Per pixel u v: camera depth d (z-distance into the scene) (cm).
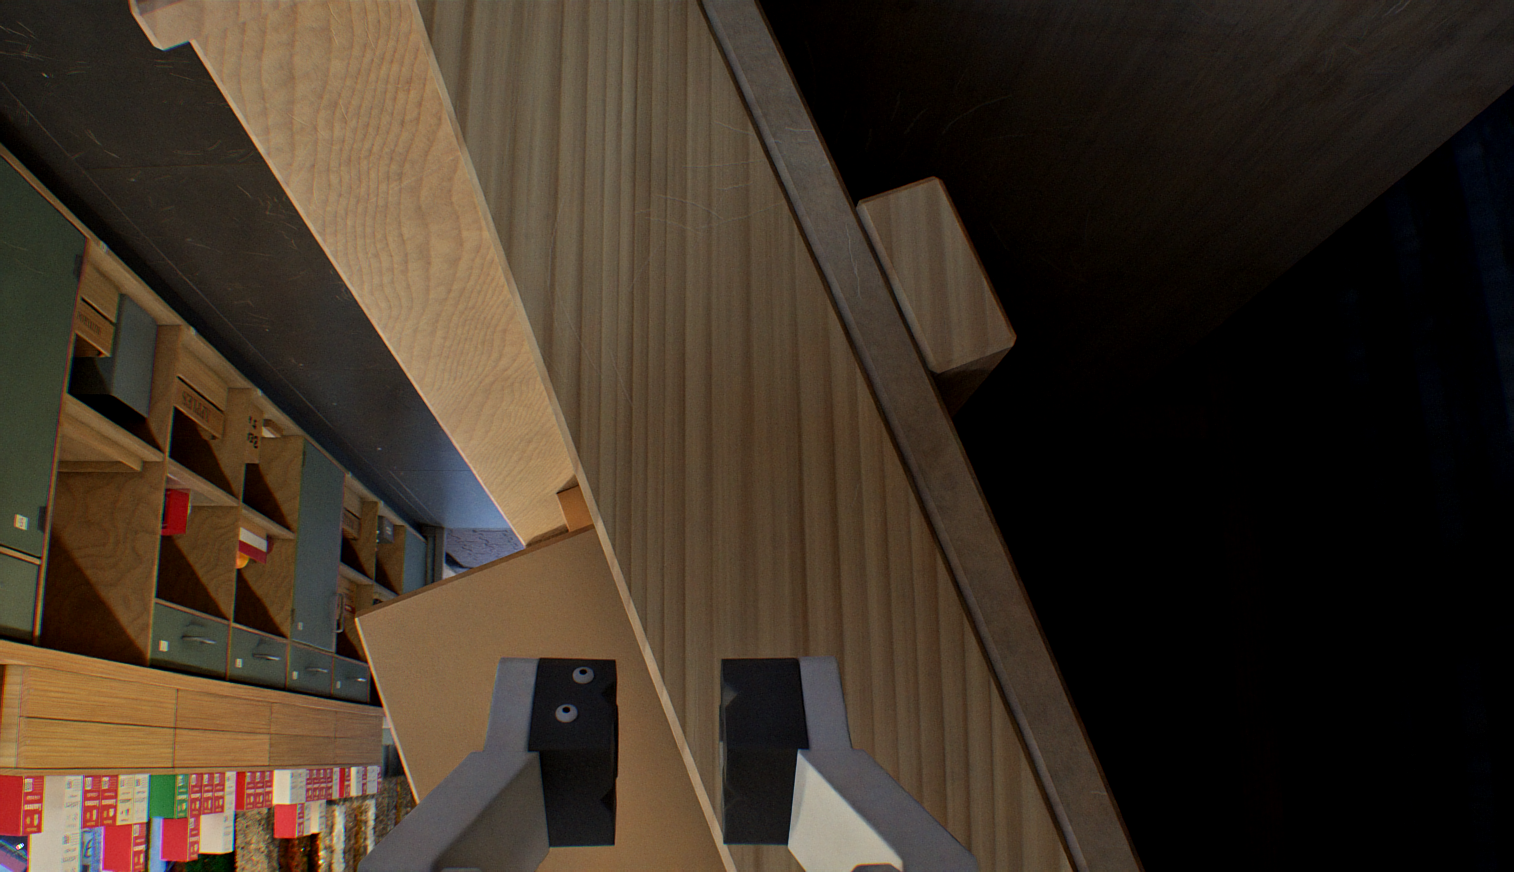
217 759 284.8
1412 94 50.9
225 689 290.5
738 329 22.8
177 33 24.8
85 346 239.3
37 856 200.7
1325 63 48.8
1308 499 110.4
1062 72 50.2
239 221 236.7
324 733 381.4
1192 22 46.3
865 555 21.9
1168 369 149.1
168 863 576.7
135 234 239.9
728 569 21.7
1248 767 106.4
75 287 214.0
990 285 23.6
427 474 462.4
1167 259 70.4
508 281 22.8
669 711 21.0
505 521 559.0
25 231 193.6
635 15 24.4
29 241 195.3
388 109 36.2
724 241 23.3
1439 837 91.7
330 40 31.8
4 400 188.6
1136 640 160.0
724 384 22.5
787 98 24.2
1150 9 45.5
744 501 22.0
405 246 45.1
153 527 255.5
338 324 297.9
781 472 22.2
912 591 21.9
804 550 21.9
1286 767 116.9
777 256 23.3
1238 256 69.8
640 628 21.3
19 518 193.9
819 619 21.6
